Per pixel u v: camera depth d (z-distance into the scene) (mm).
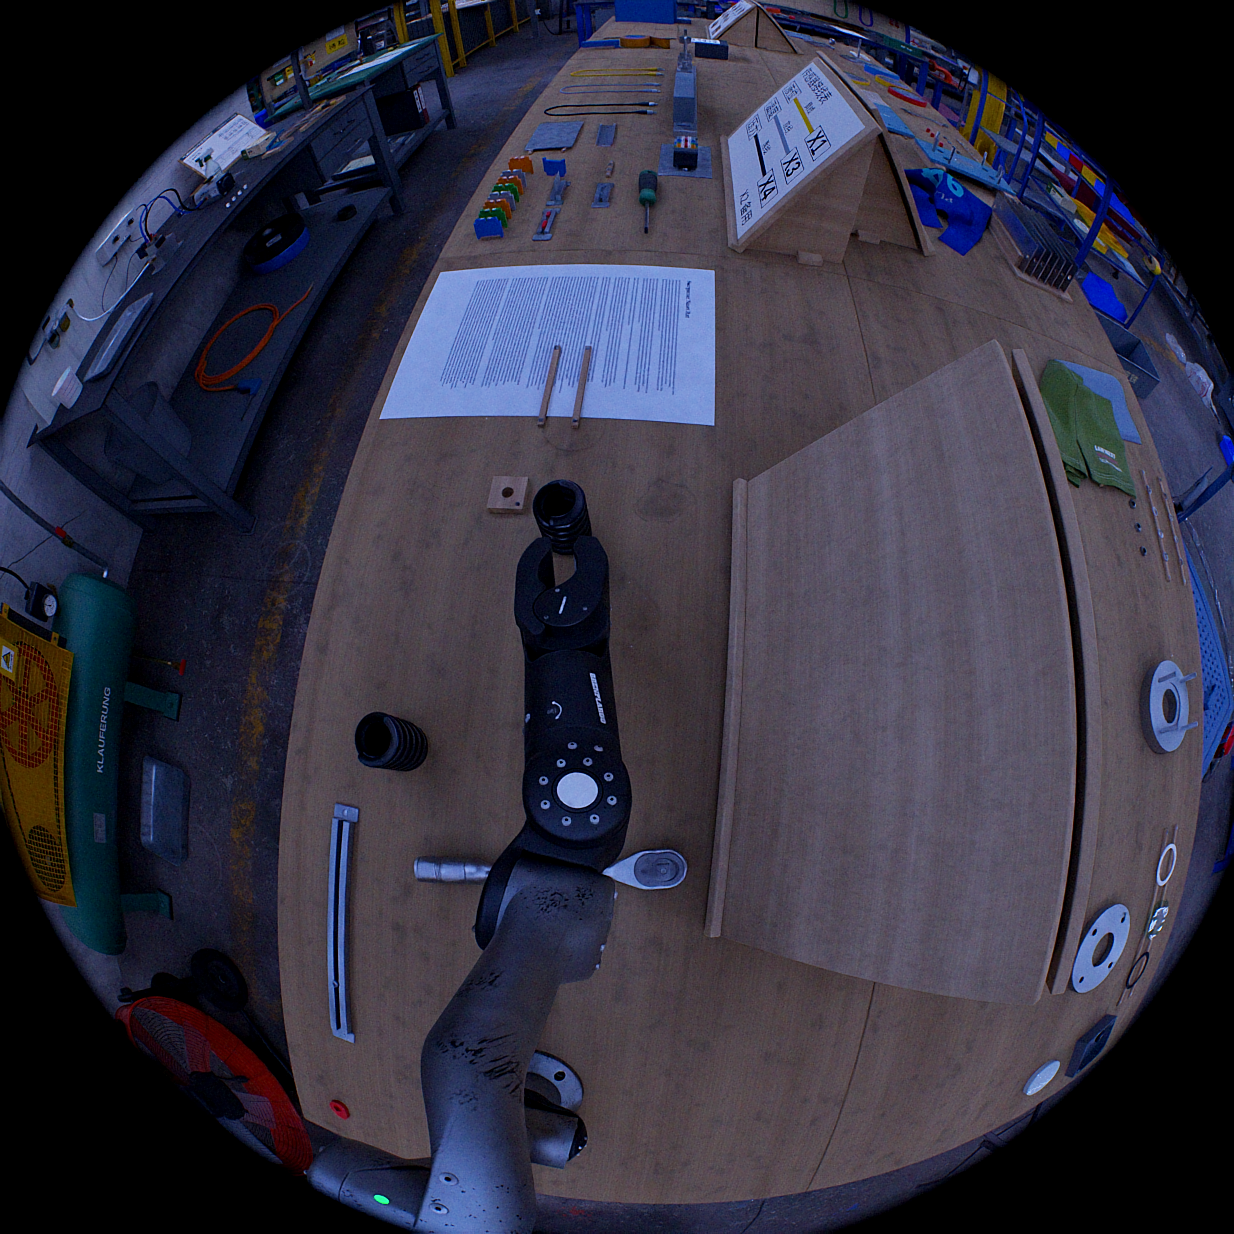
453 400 670
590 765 340
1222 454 1600
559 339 694
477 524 618
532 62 2816
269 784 1309
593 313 707
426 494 632
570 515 535
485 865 494
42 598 849
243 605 1465
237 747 1339
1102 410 646
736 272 731
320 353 1749
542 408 653
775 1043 445
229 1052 926
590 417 654
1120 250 1352
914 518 393
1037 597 287
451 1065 139
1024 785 268
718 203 793
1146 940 408
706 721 549
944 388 377
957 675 334
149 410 1329
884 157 592
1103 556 586
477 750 547
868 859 359
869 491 440
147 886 1193
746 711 526
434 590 597
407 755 502
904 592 390
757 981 469
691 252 747
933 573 369
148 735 1348
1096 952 426
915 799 339
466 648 577
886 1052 429
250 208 1398
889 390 662
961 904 280
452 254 770
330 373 1712
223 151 1079
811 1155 384
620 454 638
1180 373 1764
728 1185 375
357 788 537
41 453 912
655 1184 382
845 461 472
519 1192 98
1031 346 699
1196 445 1597
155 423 1223
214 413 1484
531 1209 95
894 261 749
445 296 734
